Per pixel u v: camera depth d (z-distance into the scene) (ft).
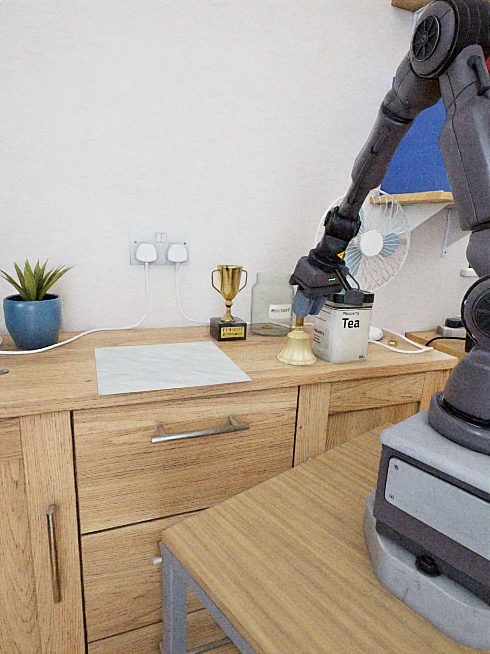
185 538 1.725
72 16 2.813
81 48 2.874
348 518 1.888
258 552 1.668
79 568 2.347
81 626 2.441
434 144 3.324
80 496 2.244
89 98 2.963
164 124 3.182
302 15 3.357
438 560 1.410
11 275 3.054
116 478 2.295
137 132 3.127
